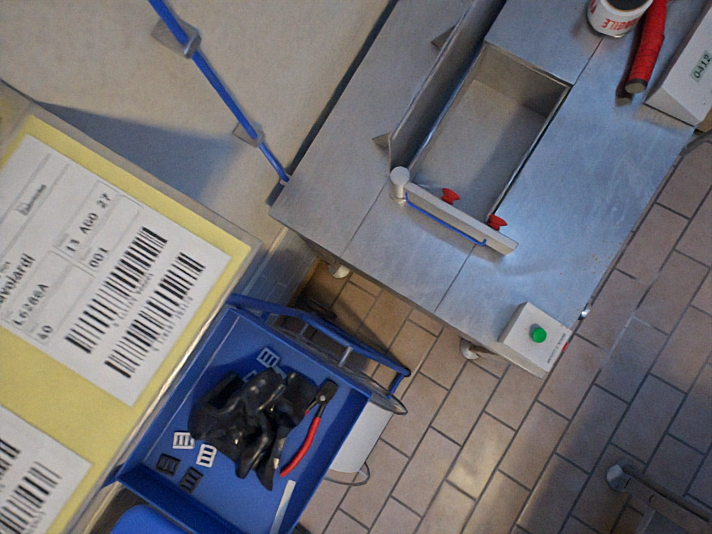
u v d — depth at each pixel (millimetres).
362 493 1497
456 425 1502
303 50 773
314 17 752
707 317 1495
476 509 1472
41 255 400
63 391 387
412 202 857
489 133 994
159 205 400
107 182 404
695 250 1520
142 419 381
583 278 822
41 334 392
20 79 405
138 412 381
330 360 1194
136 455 714
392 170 778
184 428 752
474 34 866
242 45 629
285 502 728
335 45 864
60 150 410
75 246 399
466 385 1514
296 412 731
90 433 382
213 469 742
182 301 389
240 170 792
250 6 605
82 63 445
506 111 997
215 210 789
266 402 675
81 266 397
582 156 847
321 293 1578
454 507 1476
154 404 382
